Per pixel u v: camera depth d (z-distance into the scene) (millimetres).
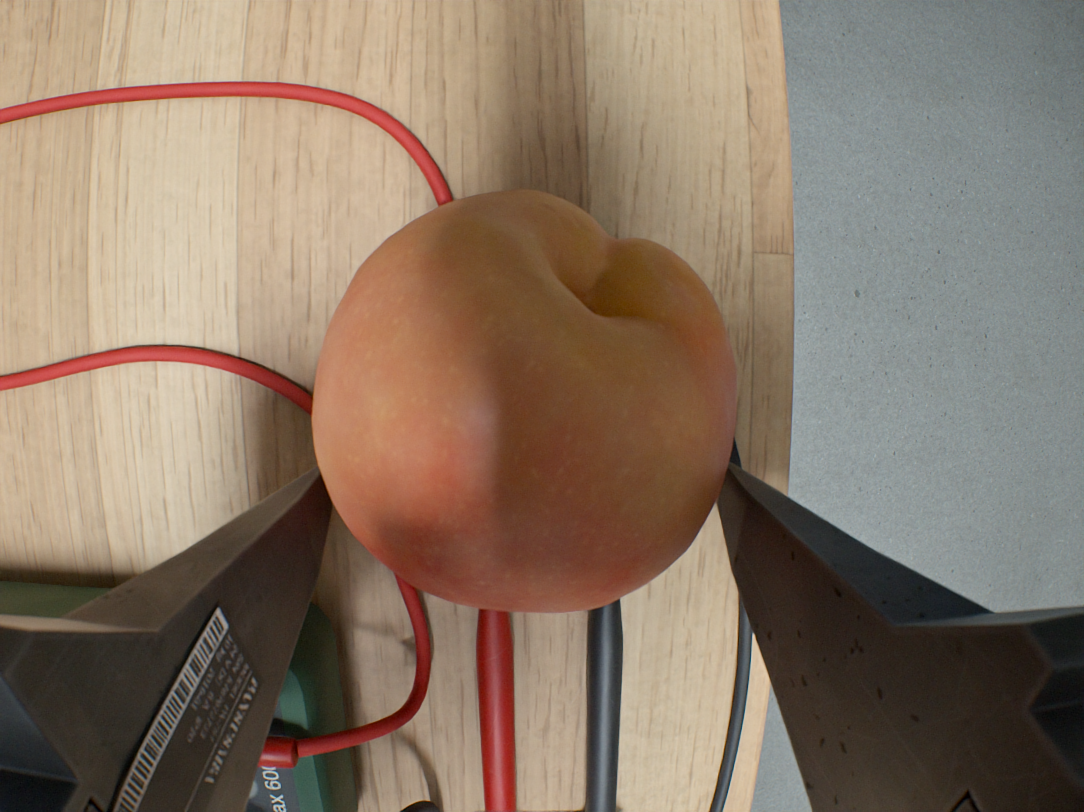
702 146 160
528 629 172
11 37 138
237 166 150
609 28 154
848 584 81
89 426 154
